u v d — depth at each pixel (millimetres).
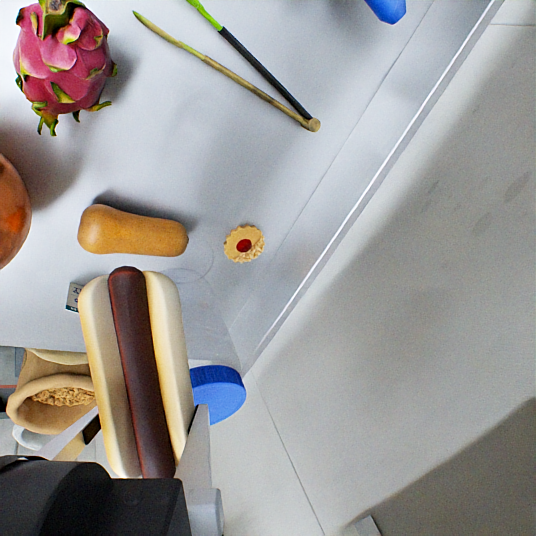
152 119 297
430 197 313
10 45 208
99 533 70
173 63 270
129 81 265
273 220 448
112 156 304
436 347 281
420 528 250
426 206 315
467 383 250
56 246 339
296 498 383
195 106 306
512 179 246
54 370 853
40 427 916
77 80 196
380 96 364
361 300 366
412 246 322
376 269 356
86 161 296
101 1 216
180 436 177
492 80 269
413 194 331
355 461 325
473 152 279
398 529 266
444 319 280
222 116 324
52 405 1009
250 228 430
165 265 423
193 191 370
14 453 1397
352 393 350
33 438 1141
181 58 270
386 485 289
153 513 78
